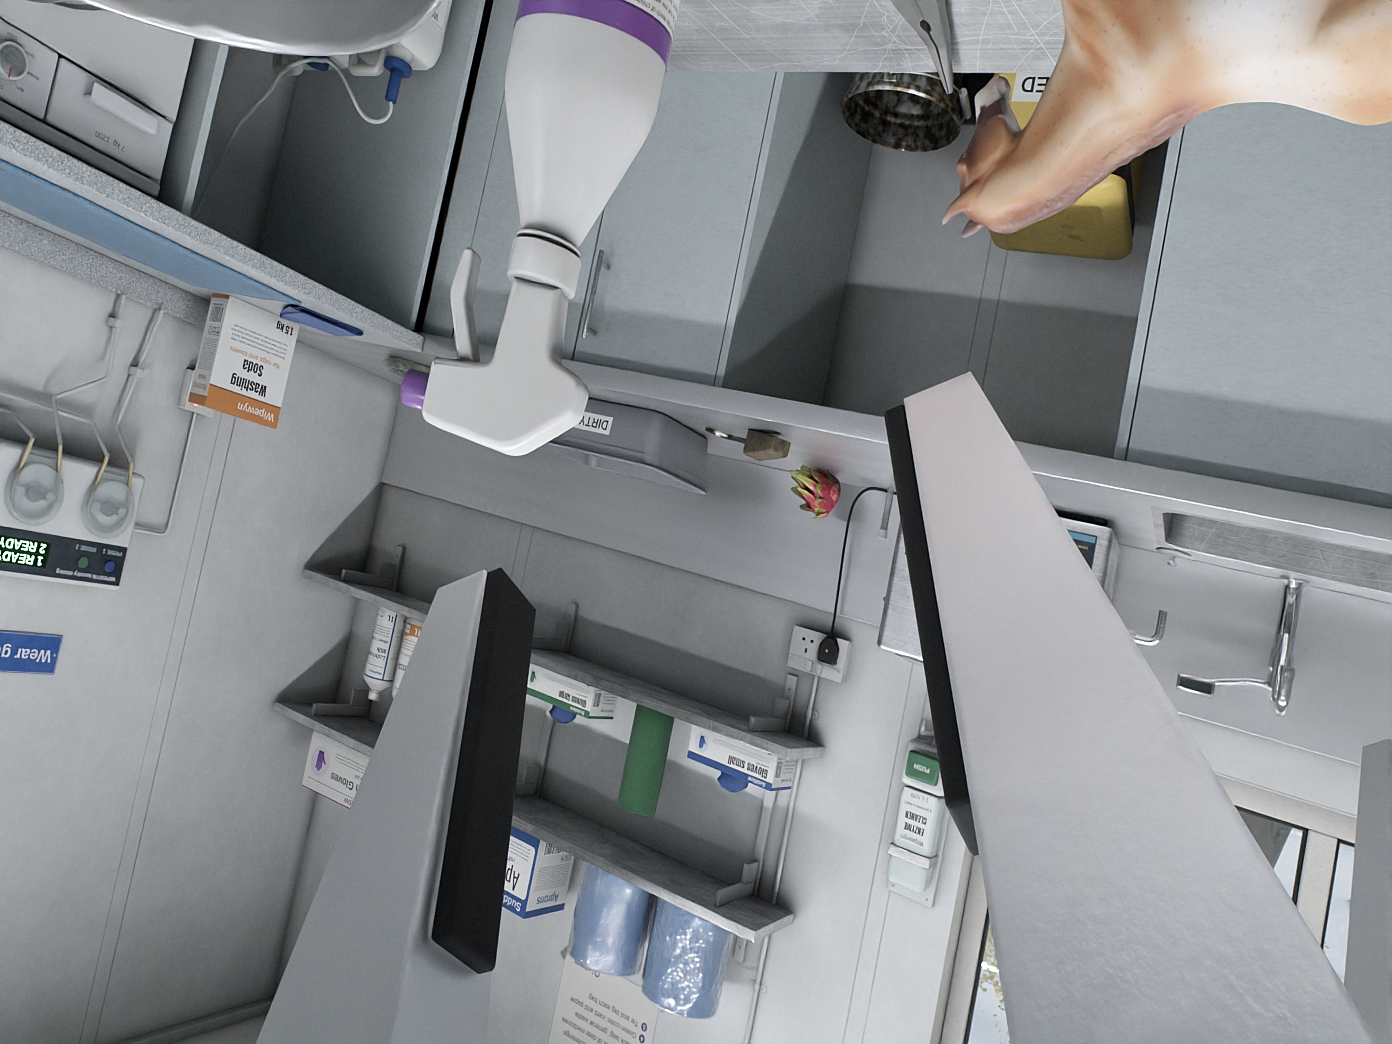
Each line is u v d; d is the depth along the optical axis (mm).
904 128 2333
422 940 79
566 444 2303
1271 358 1590
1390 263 1534
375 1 267
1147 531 1928
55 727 2411
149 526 2546
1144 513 1764
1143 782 58
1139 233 2257
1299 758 1976
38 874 2427
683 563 2662
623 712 2698
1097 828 58
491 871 86
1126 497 1675
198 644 2721
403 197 2466
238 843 2937
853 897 2342
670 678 2647
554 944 2695
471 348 513
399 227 2457
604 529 2793
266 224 2696
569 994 2650
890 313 2506
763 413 1944
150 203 1758
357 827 88
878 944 2300
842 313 2567
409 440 3184
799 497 2534
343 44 274
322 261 2570
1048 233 2029
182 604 2661
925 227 2496
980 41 569
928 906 2251
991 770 63
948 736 68
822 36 610
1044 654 66
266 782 2994
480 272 2398
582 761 2735
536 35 501
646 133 517
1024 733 63
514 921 2763
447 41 2472
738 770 2307
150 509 2542
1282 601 1967
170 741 2690
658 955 2302
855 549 2446
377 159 2529
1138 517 1816
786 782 2333
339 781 2818
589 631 2785
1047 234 2035
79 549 2286
